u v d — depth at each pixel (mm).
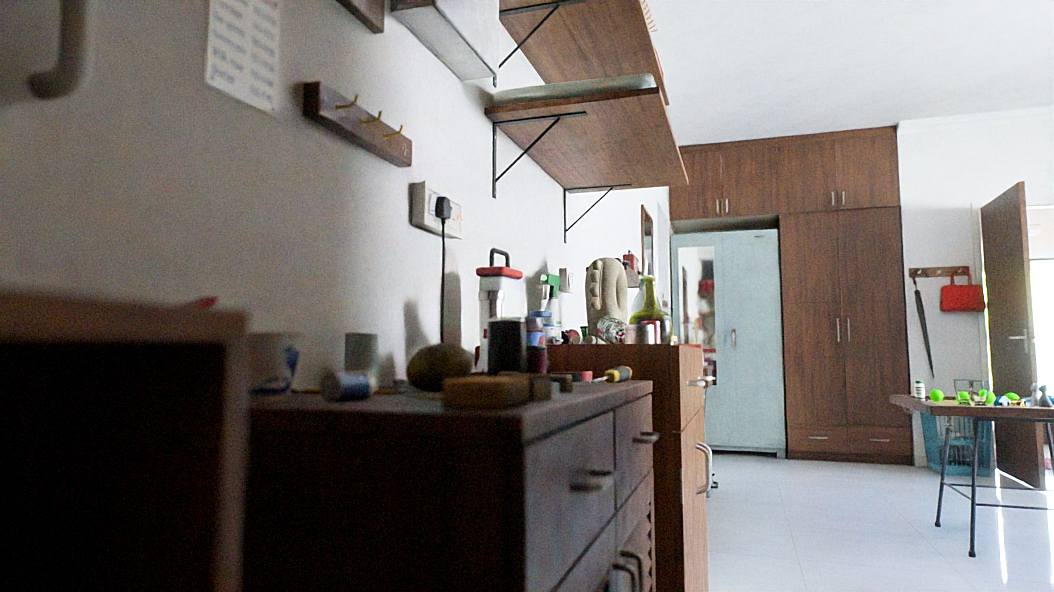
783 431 5671
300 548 653
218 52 827
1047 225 8270
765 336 5780
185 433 376
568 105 1631
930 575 2693
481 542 596
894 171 5564
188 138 780
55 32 633
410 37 1321
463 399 650
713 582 2592
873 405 5461
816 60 4389
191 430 375
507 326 1093
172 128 758
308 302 985
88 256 657
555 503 689
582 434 812
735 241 5926
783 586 2552
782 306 5768
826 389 5579
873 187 5602
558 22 1831
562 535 711
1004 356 4911
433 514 613
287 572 655
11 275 588
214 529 364
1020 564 2847
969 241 5371
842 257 5628
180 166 767
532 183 2079
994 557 2942
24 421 414
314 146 1010
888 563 2843
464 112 1573
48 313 278
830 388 5570
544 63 2086
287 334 769
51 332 279
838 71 4559
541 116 1706
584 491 747
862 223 5604
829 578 2647
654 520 1468
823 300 5645
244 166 866
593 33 1893
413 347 1295
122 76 699
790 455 5666
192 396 377
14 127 595
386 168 1215
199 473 371
